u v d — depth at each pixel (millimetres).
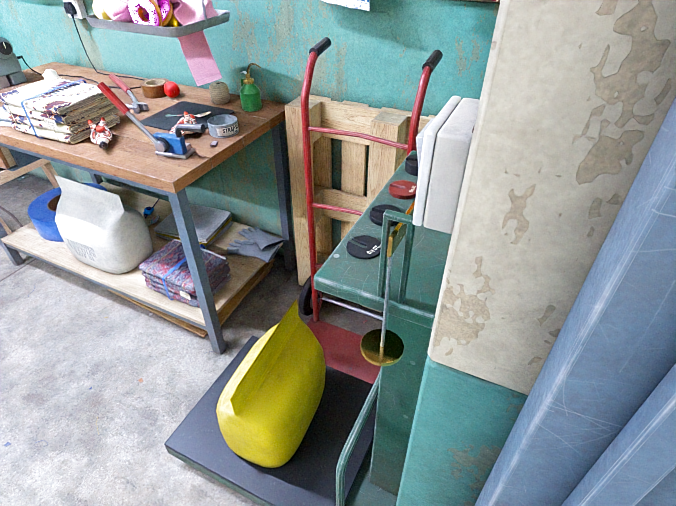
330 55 1547
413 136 1208
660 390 157
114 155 1375
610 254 157
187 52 1601
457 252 211
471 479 323
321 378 1391
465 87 1407
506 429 271
